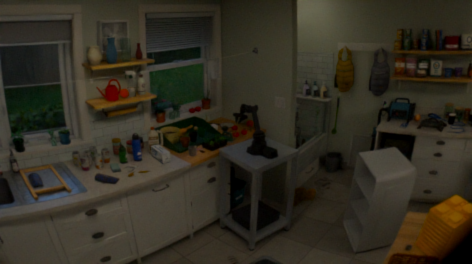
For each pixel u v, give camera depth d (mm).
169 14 2936
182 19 3227
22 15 1956
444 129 2202
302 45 3975
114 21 2451
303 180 3180
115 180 1861
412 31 2929
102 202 1701
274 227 2220
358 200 2218
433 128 2300
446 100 2564
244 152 2366
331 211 2510
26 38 1989
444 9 2647
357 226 2089
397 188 1715
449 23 2601
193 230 2261
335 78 3579
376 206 1735
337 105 3526
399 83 3007
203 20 3431
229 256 1990
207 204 2408
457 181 1906
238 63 3270
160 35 2895
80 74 2269
